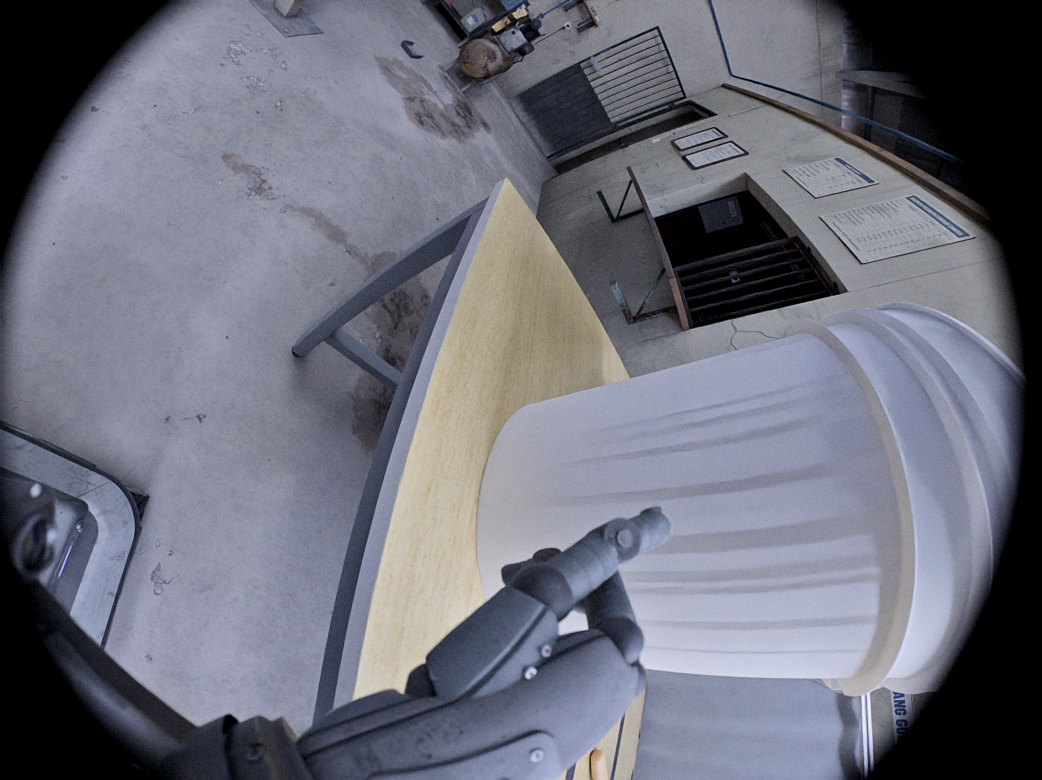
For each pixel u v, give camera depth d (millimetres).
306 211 916
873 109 1615
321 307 950
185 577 475
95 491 274
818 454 117
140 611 366
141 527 397
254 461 702
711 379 192
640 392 226
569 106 2988
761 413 149
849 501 98
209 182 614
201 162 583
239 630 536
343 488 915
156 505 465
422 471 208
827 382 129
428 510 205
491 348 301
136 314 470
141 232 467
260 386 751
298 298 881
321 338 759
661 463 174
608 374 623
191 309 595
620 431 206
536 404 314
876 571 82
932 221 627
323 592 766
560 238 2269
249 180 727
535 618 66
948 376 77
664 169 2008
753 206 3376
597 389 277
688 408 185
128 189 422
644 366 1312
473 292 294
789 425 134
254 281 756
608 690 55
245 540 630
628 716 478
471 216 429
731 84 2274
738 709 461
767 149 1454
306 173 913
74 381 346
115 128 364
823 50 1535
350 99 1097
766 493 128
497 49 1661
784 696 418
